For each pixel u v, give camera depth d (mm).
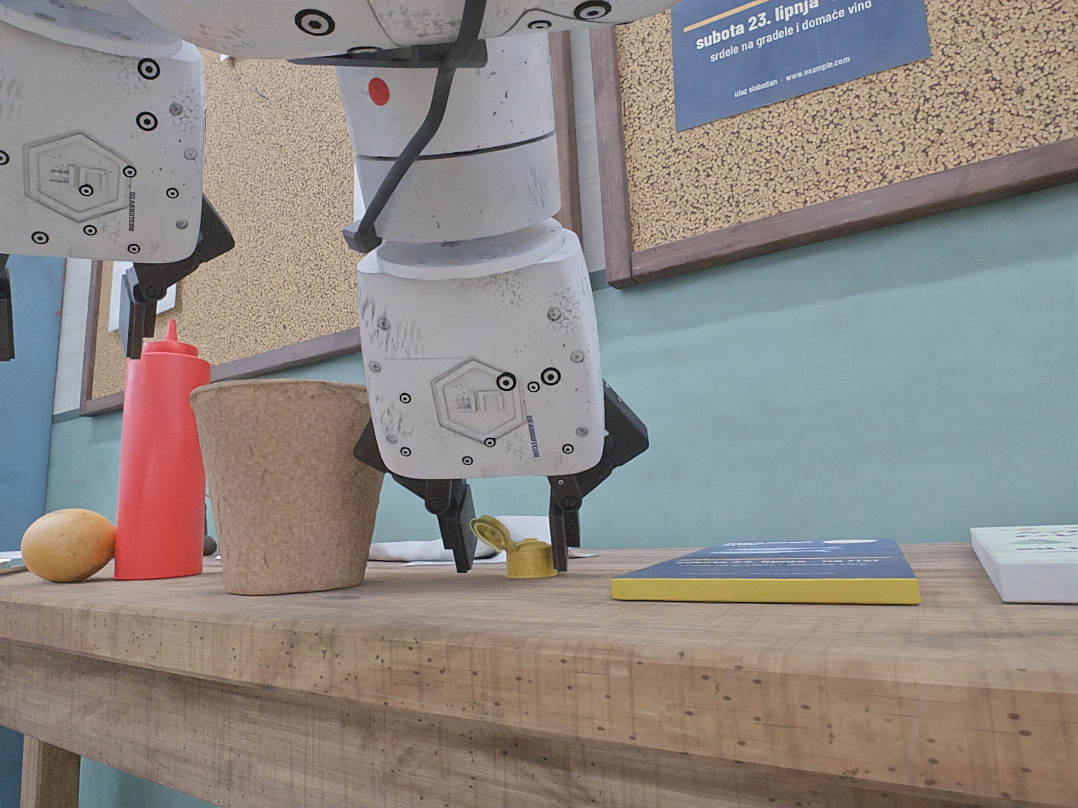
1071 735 109
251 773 307
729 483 519
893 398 464
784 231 498
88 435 1120
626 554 460
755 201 523
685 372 551
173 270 330
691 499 534
